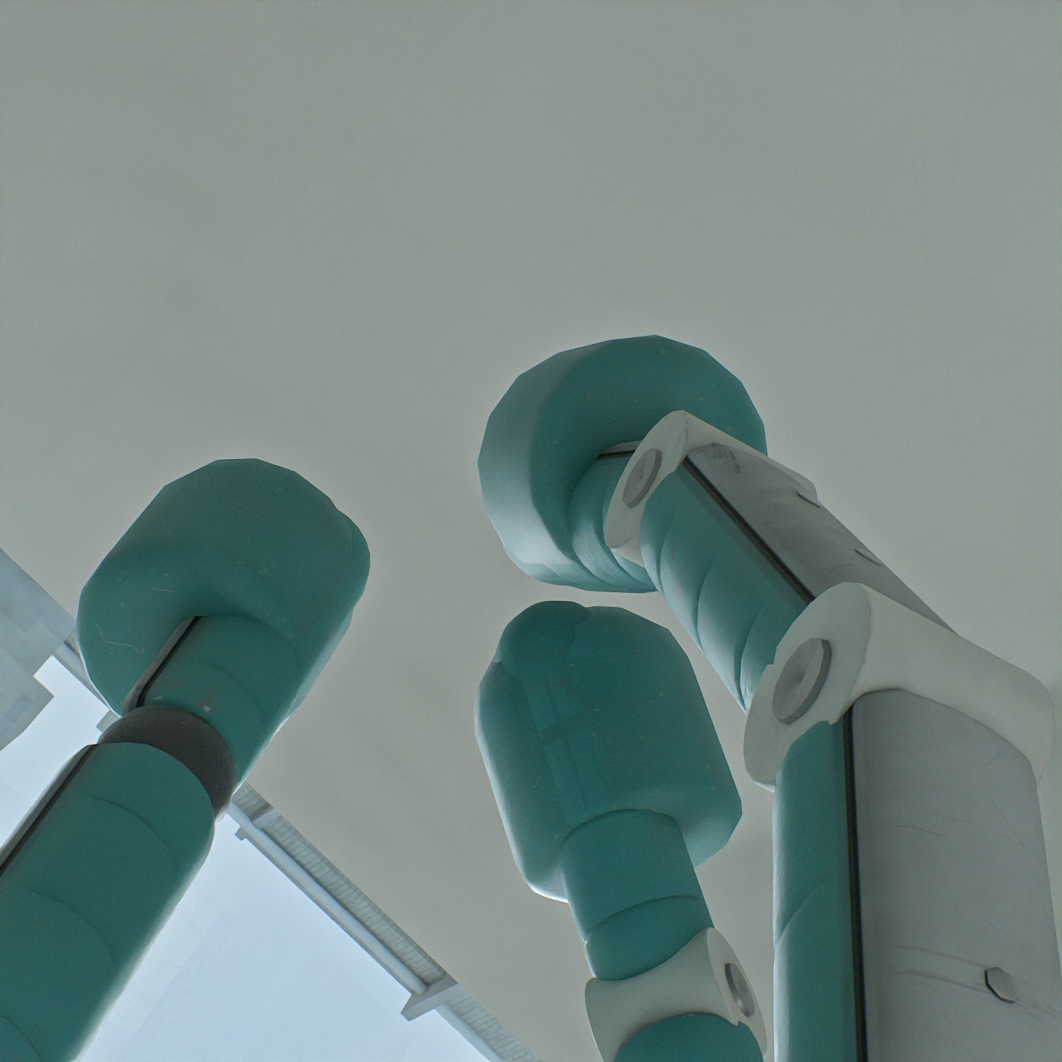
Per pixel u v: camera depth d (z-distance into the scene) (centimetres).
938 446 35.8
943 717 14.4
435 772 45.2
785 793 14.5
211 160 38.4
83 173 39.8
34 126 39.6
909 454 36.1
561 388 21.8
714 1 32.9
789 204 34.3
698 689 24.5
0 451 44.9
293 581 23.0
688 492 18.8
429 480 40.7
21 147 40.0
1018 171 32.5
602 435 21.8
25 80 39.1
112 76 38.2
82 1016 18.4
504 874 46.1
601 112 34.8
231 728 21.5
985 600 37.2
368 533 42.1
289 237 38.7
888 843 13.4
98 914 19.0
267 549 23.0
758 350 36.1
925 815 13.6
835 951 13.1
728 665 16.7
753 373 36.4
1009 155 32.4
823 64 32.8
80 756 20.6
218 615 22.6
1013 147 32.3
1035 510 35.7
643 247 35.9
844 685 14.6
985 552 36.6
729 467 18.7
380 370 39.6
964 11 31.4
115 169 39.4
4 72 39.2
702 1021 22.0
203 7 36.7
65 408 43.4
